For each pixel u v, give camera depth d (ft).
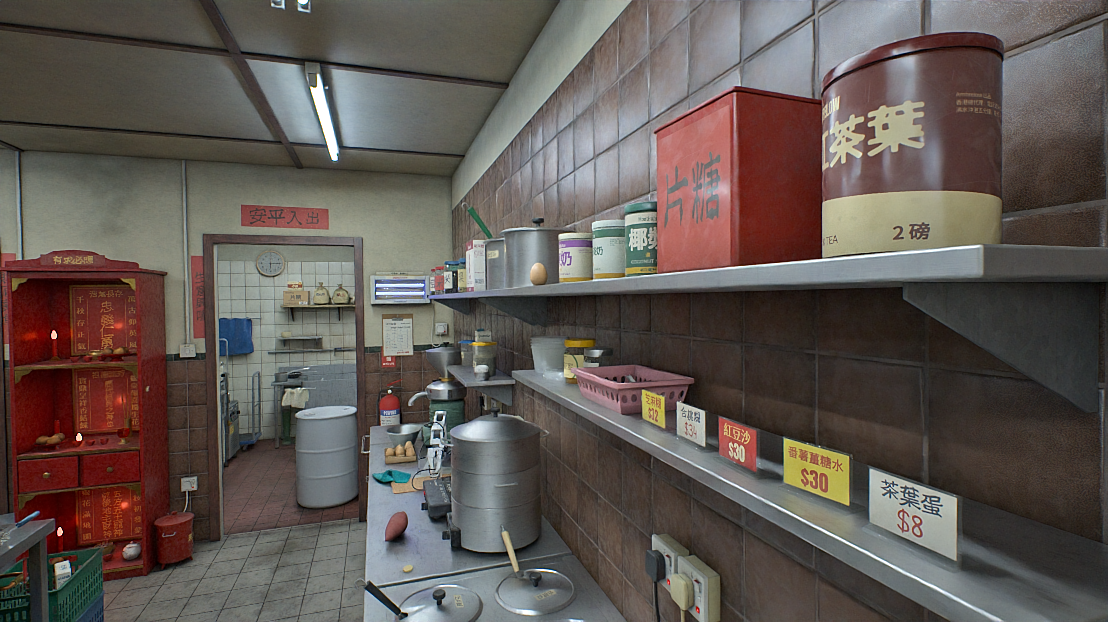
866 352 2.174
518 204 7.338
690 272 1.913
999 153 1.375
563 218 5.612
